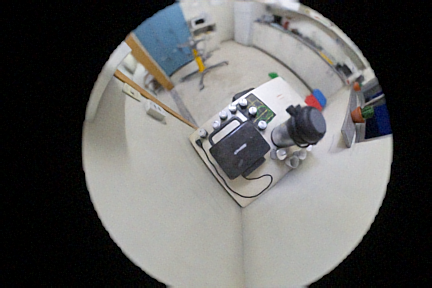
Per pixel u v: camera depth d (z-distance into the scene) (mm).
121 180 70
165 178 206
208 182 443
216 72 1436
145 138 205
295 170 483
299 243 115
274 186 513
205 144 550
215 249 141
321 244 63
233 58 1480
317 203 192
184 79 1373
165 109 465
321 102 856
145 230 56
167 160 265
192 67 1473
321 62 662
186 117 1351
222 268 86
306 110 236
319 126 220
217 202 368
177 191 217
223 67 1449
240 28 1005
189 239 120
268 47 1242
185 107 1369
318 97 861
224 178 531
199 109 1360
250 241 231
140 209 79
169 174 233
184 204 204
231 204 470
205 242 144
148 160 179
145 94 275
